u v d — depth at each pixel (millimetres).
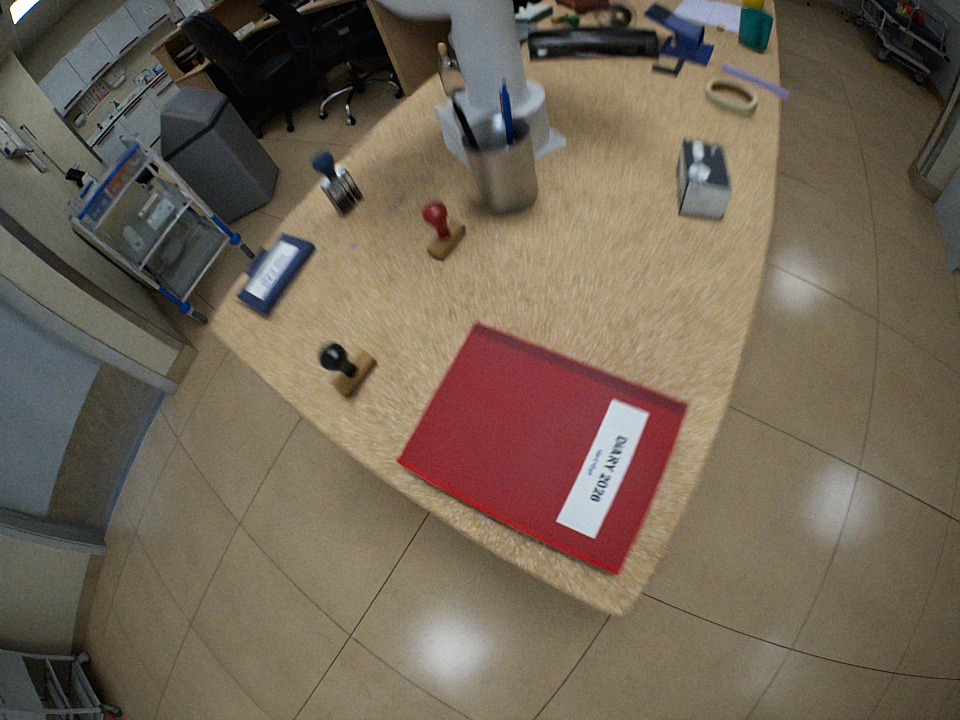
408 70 2018
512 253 436
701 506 922
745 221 394
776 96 492
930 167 976
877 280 1041
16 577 603
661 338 357
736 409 1012
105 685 807
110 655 910
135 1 2022
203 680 872
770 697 592
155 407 1501
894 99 1478
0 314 642
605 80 569
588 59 615
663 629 795
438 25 1993
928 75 1468
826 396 944
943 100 1315
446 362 393
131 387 1347
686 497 291
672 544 897
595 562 266
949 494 628
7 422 718
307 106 2491
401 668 868
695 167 380
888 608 570
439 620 925
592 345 369
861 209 1182
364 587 1001
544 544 300
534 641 855
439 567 997
